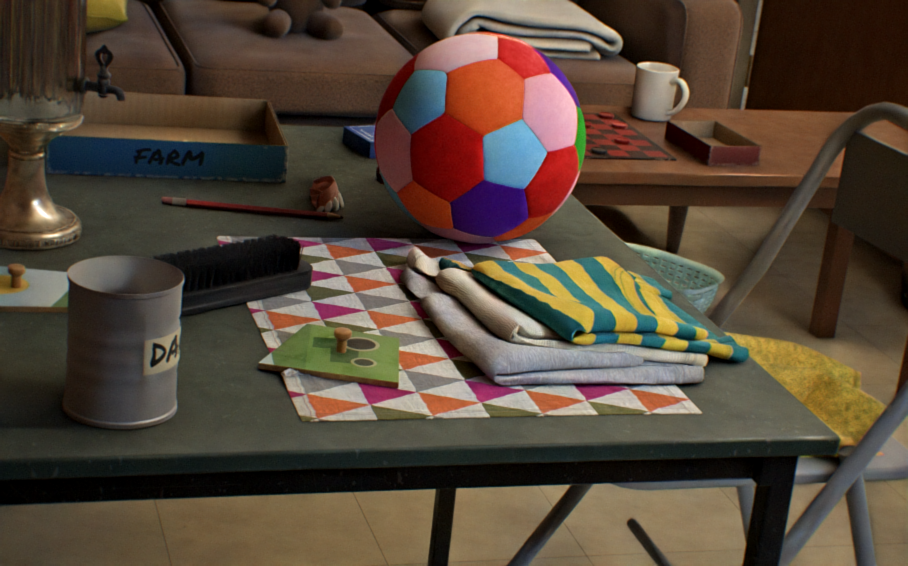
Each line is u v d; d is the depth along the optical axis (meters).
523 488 2.810
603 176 2.923
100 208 1.669
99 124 1.932
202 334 1.396
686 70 3.821
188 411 1.255
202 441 1.211
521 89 1.588
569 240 1.725
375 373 1.339
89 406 1.214
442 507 2.218
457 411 1.301
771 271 3.998
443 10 3.891
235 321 1.429
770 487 1.358
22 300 1.412
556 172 1.610
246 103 1.961
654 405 1.351
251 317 1.441
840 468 1.877
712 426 1.327
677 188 3.017
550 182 1.610
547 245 1.703
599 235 1.750
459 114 1.576
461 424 1.282
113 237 1.594
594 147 3.027
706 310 3.703
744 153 3.039
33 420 1.216
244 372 1.332
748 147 3.038
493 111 1.575
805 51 4.550
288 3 3.750
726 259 4.048
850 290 3.927
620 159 3.004
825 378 1.984
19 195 1.549
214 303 1.443
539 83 1.601
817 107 4.488
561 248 1.698
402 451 1.235
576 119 1.630
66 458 1.169
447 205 1.605
